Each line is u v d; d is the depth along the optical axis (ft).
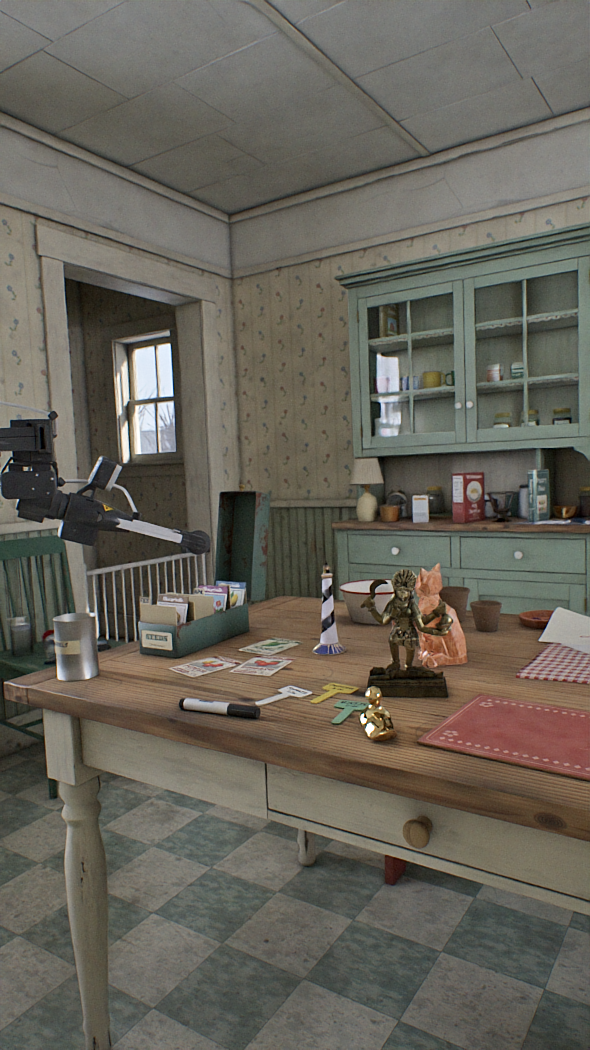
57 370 9.808
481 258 9.484
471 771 2.686
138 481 15.007
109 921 5.705
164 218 11.639
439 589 4.227
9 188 9.212
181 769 3.636
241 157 10.653
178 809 7.559
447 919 5.559
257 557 5.241
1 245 9.121
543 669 3.922
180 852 6.700
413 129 9.973
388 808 2.970
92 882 4.180
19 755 9.217
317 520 12.580
